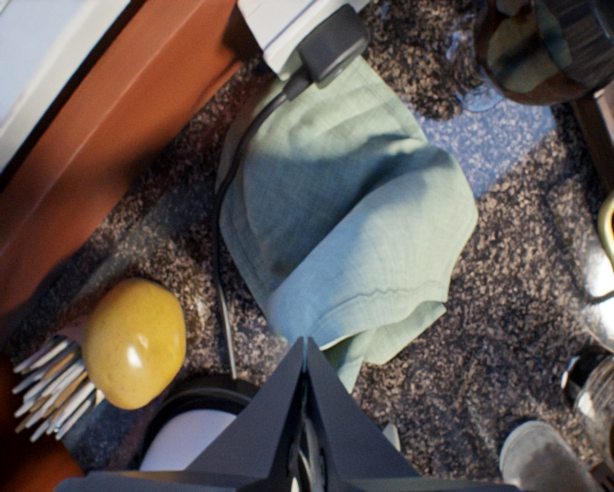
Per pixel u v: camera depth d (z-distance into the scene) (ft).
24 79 0.485
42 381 0.894
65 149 0.656
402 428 1.153
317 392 0.307
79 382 1.024
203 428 0.998
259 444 0.247
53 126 0.650
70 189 0.750
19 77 0.485
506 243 1.038
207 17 0.652
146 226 1.099
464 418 1.135
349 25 0.738
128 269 1.126
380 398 1.140
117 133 0.735
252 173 0.932
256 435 0.256
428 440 1.155
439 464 1.168
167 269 1.117
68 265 1.140
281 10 0.677
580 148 0.978
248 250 1.083
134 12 0.714
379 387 1.134
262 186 0.929
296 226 0.954
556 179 0.997
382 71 0.985
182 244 1.101
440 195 0.835
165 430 1.041
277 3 0.675
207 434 0.980
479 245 1.044
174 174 1.068
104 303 0.908
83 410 0.968
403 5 0.952
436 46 0.964
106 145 0.736
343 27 0.735
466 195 0.944
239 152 0.912
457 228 0.973
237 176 1.039
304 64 0.752
